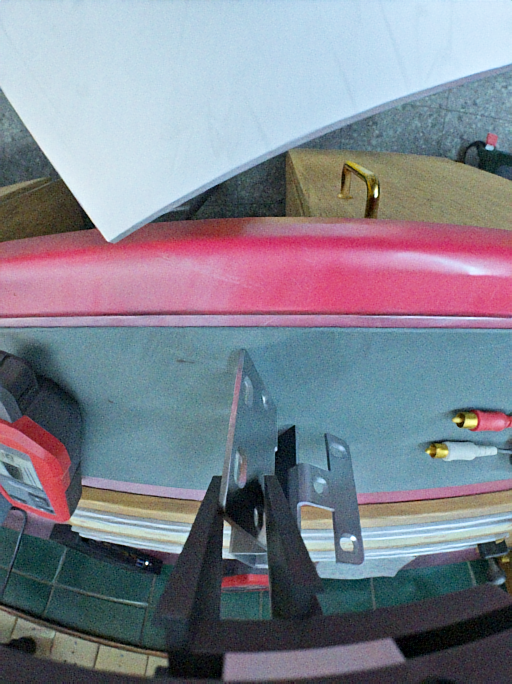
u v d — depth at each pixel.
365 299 0.115
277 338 0.127
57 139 0.057
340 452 0.182
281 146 0.059
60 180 0.801
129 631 0.394
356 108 0.052
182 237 0.114
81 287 0.119
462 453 0.163
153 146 0.059
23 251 0.121
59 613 0.402
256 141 0.058
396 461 0.188
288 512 0.071
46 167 0.823
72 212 0.880
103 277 0.115
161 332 0.128
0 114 0.705
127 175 0.063
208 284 0.115
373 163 0.505
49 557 0.482
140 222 0.071
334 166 0.459
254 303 0.120
